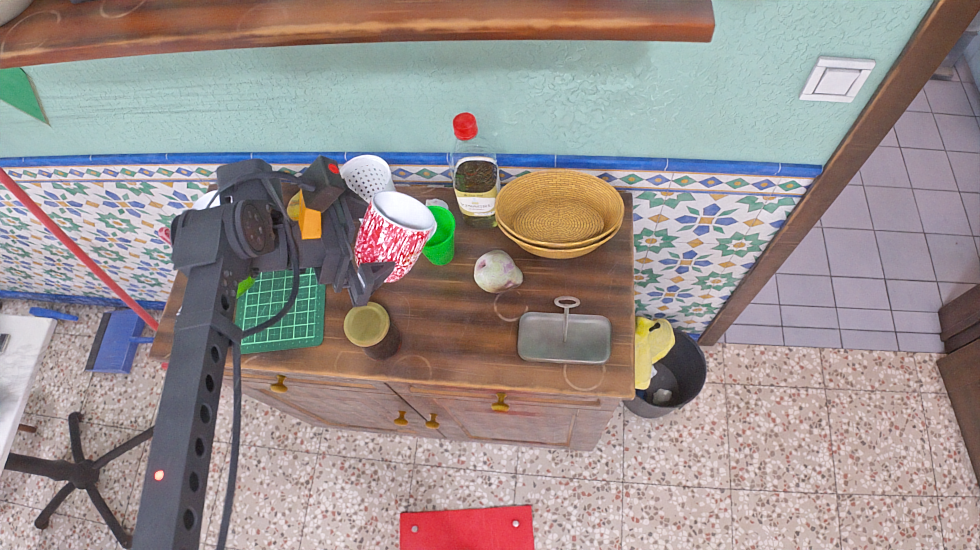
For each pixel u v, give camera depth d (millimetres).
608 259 994
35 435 1912
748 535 1555
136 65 867
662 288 1469
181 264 480
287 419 1850
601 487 1660
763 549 1534
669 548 1566
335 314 1002
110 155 1117
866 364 1725
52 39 564
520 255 1015
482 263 955
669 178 1023
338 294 1019
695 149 937
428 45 788
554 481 1682
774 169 941
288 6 533
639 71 792
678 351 1660
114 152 1112
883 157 2051
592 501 1646
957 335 1656
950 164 2009
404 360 952
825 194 983
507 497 1676
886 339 1752
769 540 1542
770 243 1179
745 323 1830
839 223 1950
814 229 1950
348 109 933
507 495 1679
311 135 1009
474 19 495
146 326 2061
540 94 858
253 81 887
